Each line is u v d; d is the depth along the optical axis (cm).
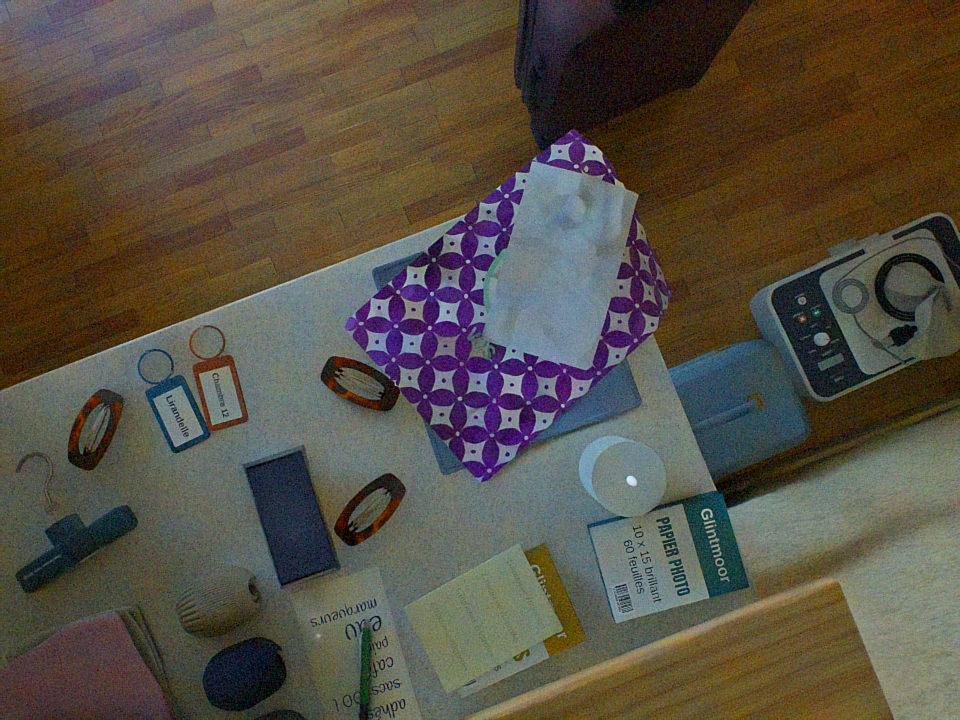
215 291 162.2
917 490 113.2
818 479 139.2
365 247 162.8
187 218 163.0
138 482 88.8
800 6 165.5
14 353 161.5
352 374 89.4
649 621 88.1
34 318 161.8
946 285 144.0
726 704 44.5
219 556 88.4
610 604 85.9
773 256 162.8
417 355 89.1
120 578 88.2
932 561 87.6
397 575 88.3
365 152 163.8
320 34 165.0
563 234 89.8
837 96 164.6
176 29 165.0
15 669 83.0
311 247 162.7
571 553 88.5
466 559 88.4
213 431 89.1
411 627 88.0
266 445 89.0
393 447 89.0
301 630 87.9
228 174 163.4
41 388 89.3
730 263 162.8
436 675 87.8
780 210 163.3
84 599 88.1
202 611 82.8
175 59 164.6
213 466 88.9
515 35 165.1
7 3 165.2
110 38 164.8
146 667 83.0
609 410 89.1
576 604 88.2
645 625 88.1
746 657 44.7
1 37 164.8
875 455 140.7
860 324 147.4
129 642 83.1
